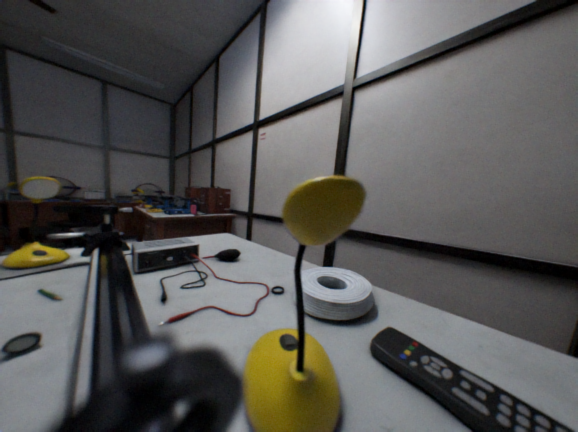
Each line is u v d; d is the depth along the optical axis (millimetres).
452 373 223
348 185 121
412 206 947
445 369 227
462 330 331
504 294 736
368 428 180
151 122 3634
